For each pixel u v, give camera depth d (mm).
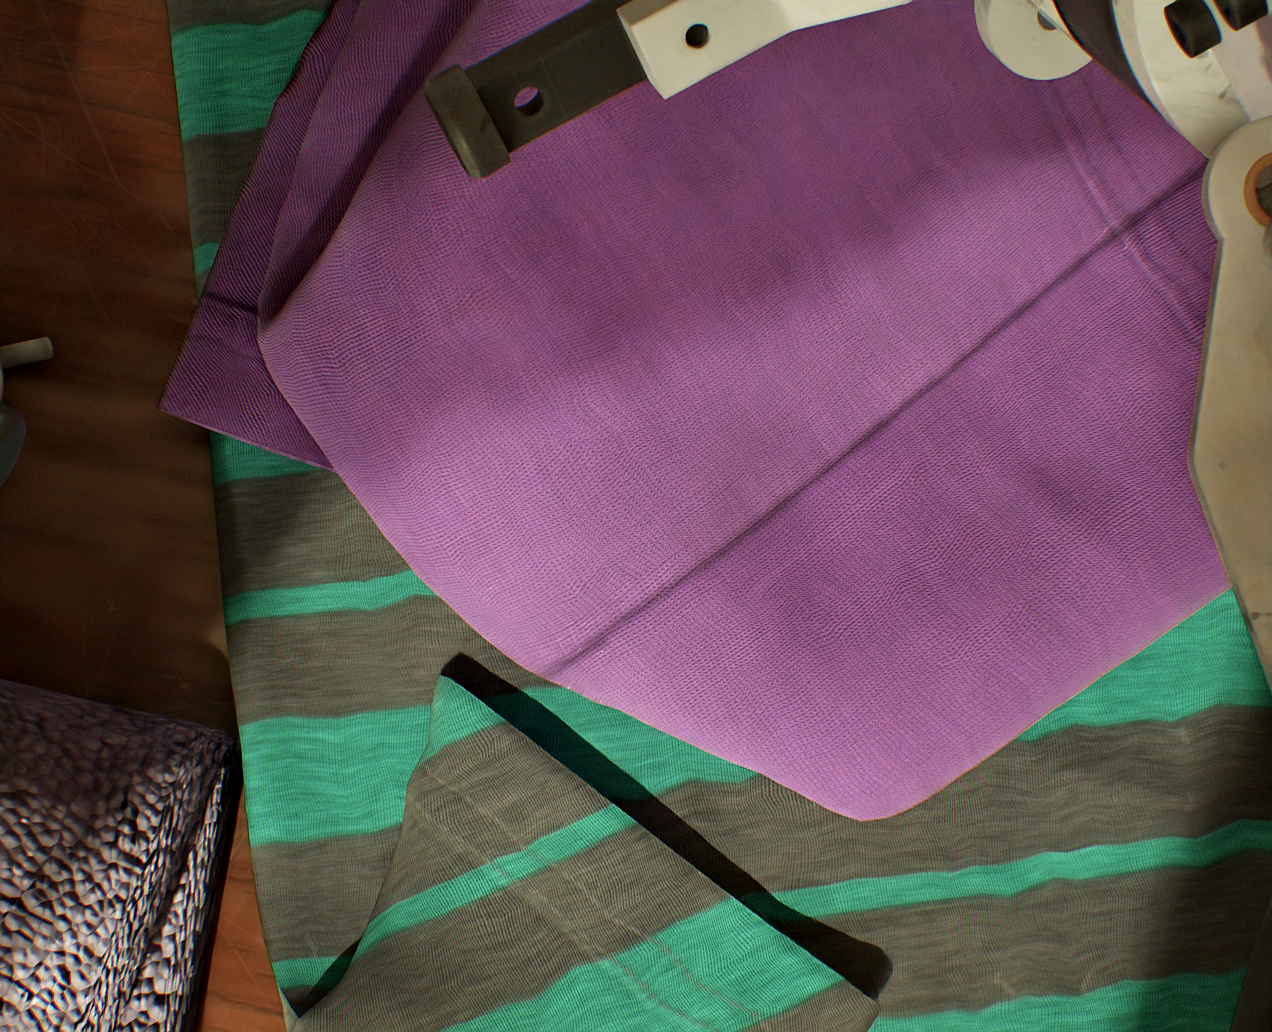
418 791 611
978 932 608
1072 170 610
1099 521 606
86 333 642
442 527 602
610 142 575
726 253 592
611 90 438
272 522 627
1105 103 607
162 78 654
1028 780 614
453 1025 599
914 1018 604
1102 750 616
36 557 632
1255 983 425
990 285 611
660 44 431
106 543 632
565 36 435
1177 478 608
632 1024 599
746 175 585
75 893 590
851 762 598
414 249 588
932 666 600
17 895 587
